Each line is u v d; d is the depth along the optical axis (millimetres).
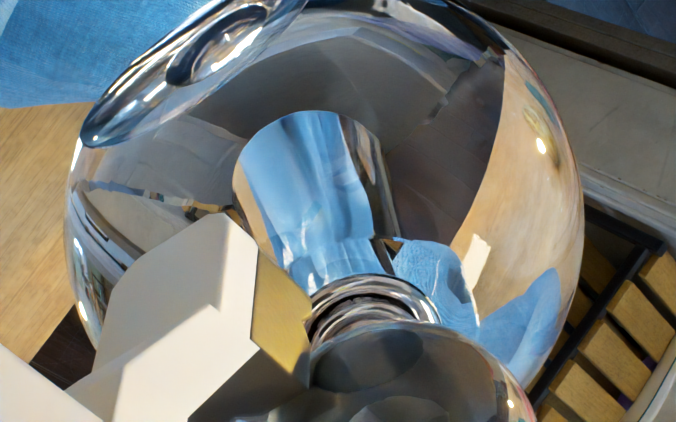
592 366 1785
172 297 125
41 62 359
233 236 127
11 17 355
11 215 433
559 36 1572
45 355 1605
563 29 1558
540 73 1535
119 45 353
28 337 456
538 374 1711
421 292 153
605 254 1803
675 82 1447
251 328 121
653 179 1358
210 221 130
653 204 1348
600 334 1410
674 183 1340
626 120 1420
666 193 1339
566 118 1474
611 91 1455
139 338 123
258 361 121
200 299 120
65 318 1603
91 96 372
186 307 121
